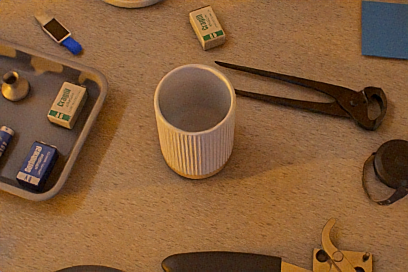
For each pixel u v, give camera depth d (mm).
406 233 678
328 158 715
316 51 772
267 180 705
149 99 748
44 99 745
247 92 739
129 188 703
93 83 742
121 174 710
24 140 724
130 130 732
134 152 721
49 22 785
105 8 801
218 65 765
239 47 775
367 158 714
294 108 741
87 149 723
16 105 742
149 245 677
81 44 780
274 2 802
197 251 674
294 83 744
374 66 762
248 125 733
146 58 770
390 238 676
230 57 770
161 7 800
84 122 731
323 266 660
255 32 784
